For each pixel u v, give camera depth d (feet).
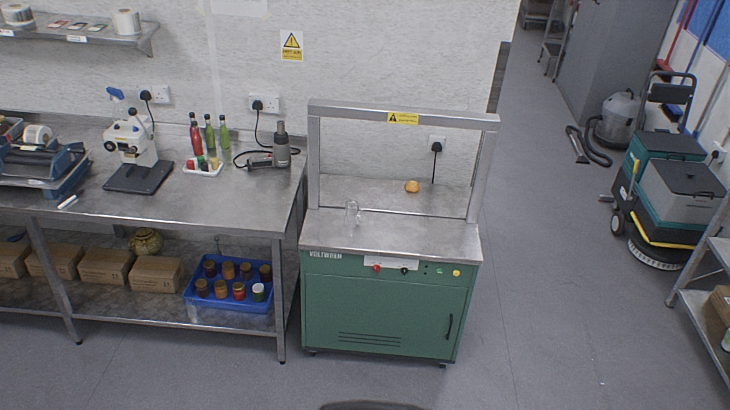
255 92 8.279
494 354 9.259
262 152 8.504
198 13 7.622
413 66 7.874
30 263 8.898
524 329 9.750
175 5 7.576
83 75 8.313
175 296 8.920
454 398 8.520
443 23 7.476
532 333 9.686
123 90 8.420
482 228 12.034
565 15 23.289
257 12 7.555
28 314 9.332
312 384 8.565
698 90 12.853
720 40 12.153
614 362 9.280
